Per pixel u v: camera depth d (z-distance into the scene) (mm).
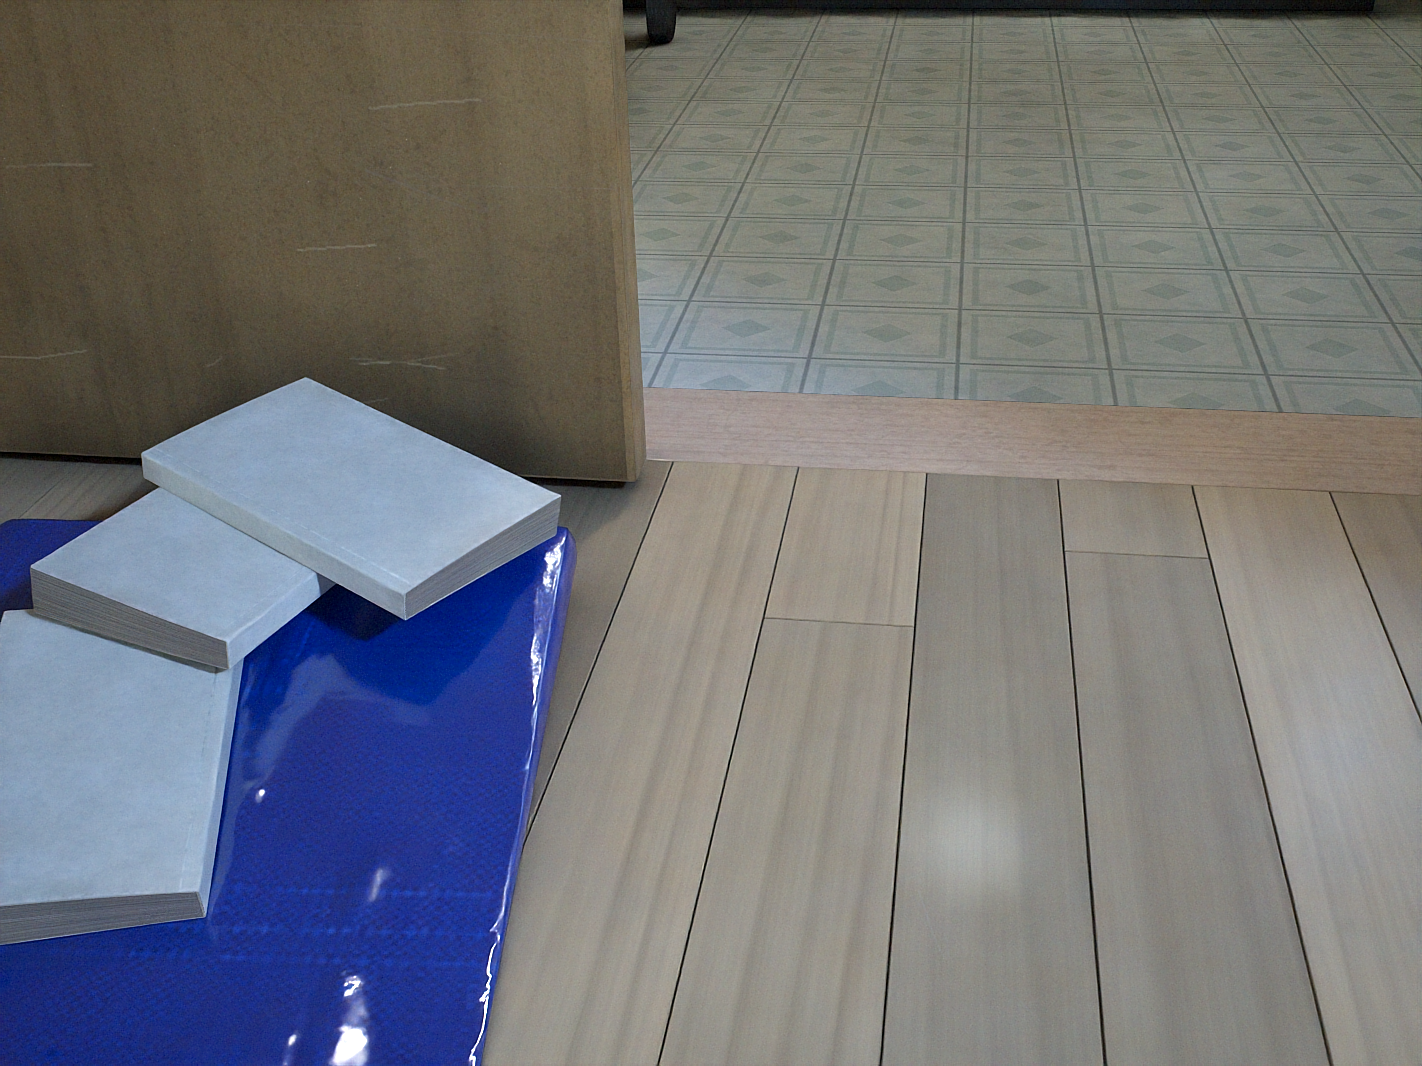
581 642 757
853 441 942
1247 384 999
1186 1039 530
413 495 735
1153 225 1279
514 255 828
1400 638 739
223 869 601
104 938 576
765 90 1716
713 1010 548
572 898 600
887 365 1042
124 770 620
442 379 871
